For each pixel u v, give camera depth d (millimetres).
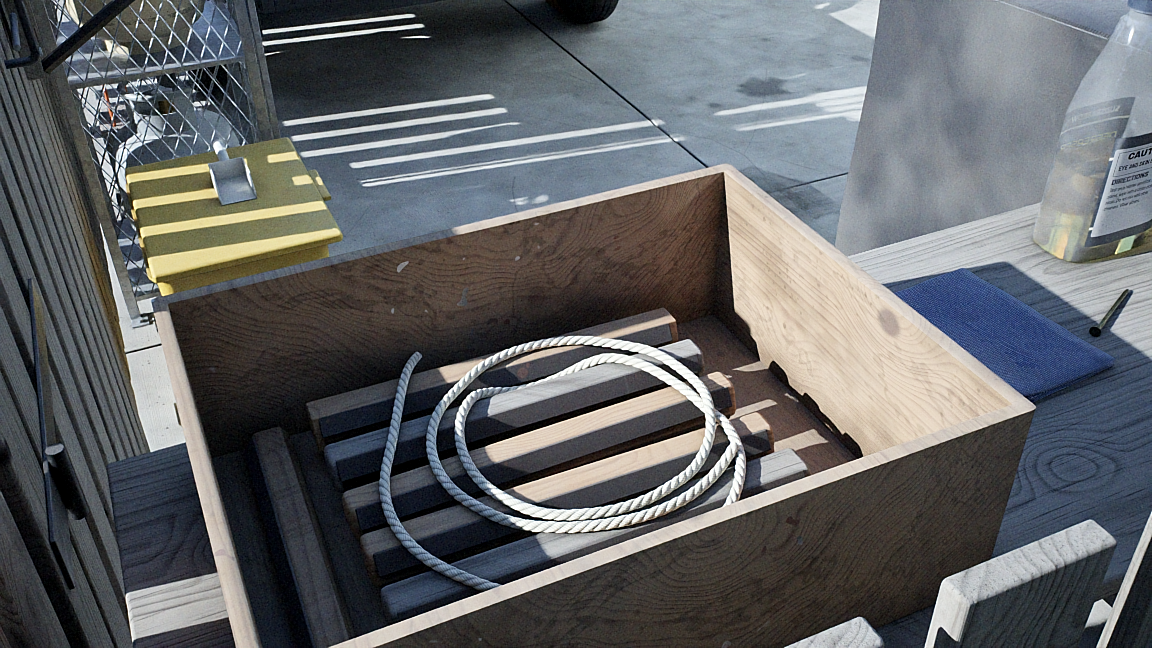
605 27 4289
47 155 1750
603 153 3399
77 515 871
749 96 3732
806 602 591
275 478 704
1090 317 892
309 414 720
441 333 782
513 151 3421
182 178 2394
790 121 3565
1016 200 1257
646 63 3985
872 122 1472
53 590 783
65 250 1592
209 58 2453
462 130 3550
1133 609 551
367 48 4147
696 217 825
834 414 758
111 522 1231
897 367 676
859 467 549
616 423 707
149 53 2379
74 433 1091
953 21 1293
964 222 1350
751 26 4272
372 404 727
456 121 3606
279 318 719
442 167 3339
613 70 3937
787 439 763
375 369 774
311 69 3986
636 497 676
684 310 872
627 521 628
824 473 546
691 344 775
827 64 3948
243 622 475
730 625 571
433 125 3584
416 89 3825
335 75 3938
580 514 633
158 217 2255
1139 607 547
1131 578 547
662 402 723
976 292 910
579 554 619
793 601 585
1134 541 693
